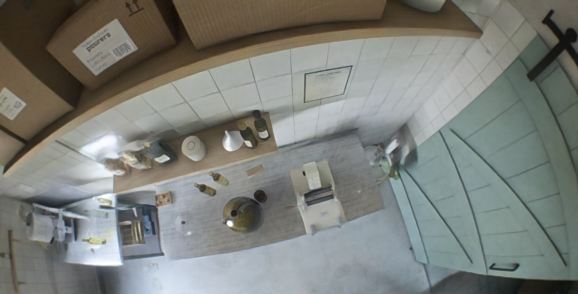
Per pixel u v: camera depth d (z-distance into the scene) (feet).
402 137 6.211
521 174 2.170
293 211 4.420
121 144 2.775
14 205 2.179
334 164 4.824
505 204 2.559
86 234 3.855
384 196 7.267
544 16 1.072
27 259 2.015
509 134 2.347
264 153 3.048
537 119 1.696
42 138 0.789
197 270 6.201
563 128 1.260
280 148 4.768
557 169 1.401
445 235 4.537
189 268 6.209
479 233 3.270
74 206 4.181
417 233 5.925
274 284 6.119
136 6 0.659
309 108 3.656
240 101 2.912
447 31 1.122
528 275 1.749
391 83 3.544
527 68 1.678
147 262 6.145
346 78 3.071
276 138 4.428
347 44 2.398
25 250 2.083
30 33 0.352
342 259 6.446
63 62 0.599
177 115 2.707
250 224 3.434
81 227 3.948
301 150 4.959
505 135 2.439
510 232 2.404
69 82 0.783
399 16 1.105
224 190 4.587
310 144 4.980
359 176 4.709
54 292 2.574
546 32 1.162
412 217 6.133
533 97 1.689
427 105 4.639
